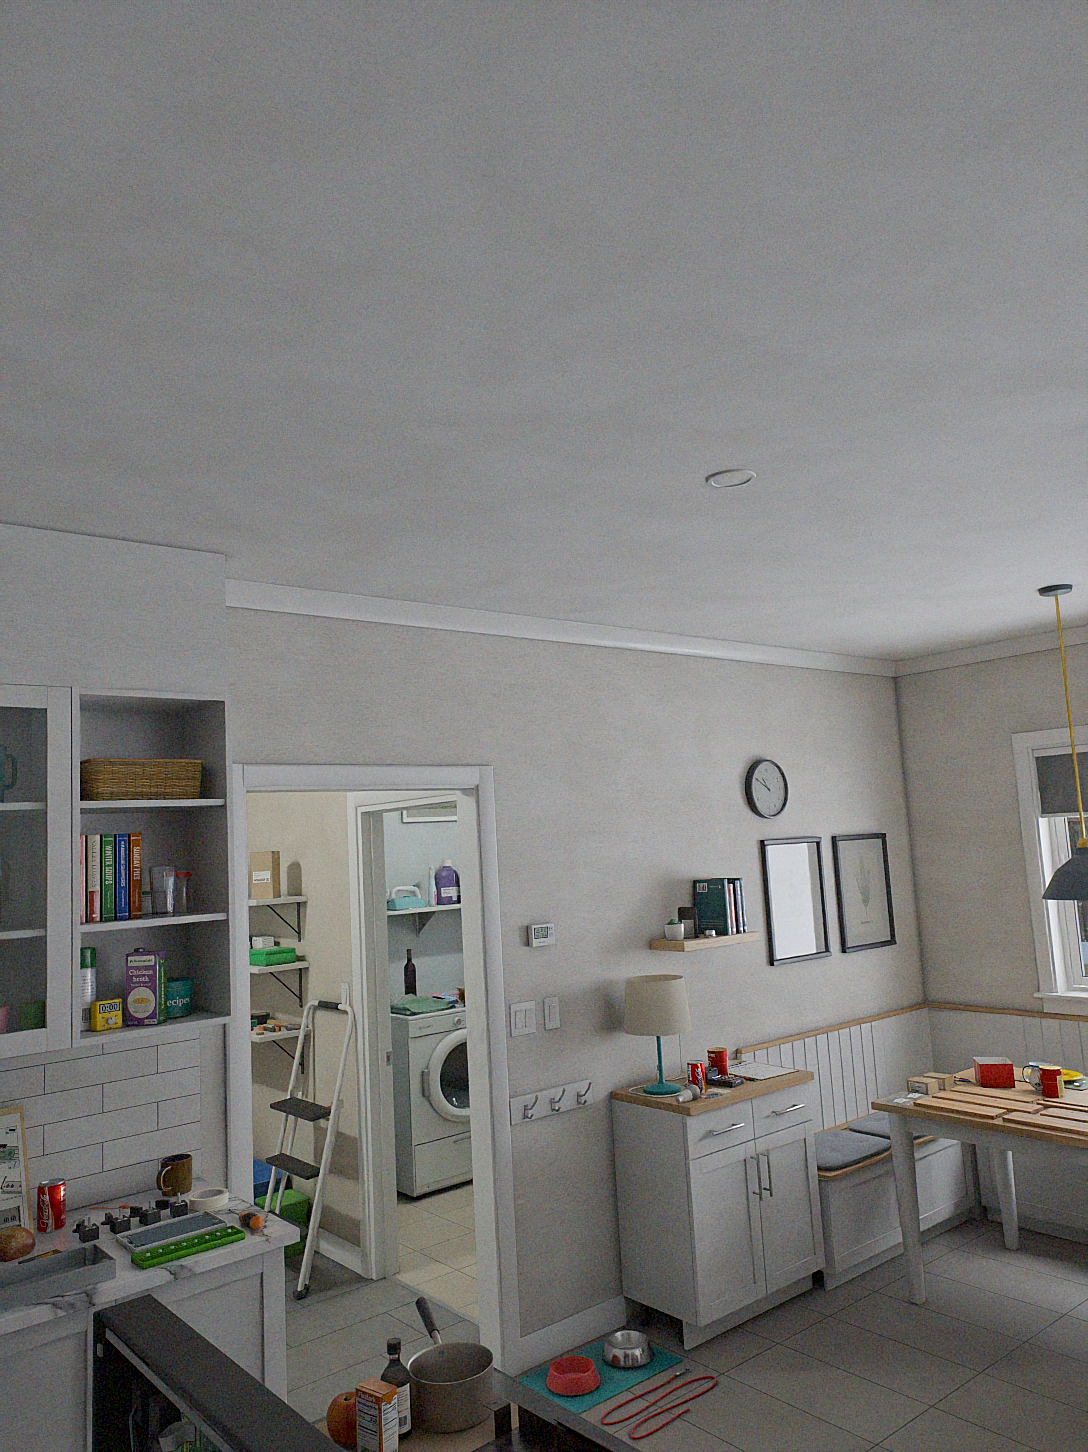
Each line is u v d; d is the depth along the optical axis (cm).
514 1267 381.2
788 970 500.6
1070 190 156.7
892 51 126.7
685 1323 388.1
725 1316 401.1
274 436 228.4
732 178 148.6
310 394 208.9
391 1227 474.1
